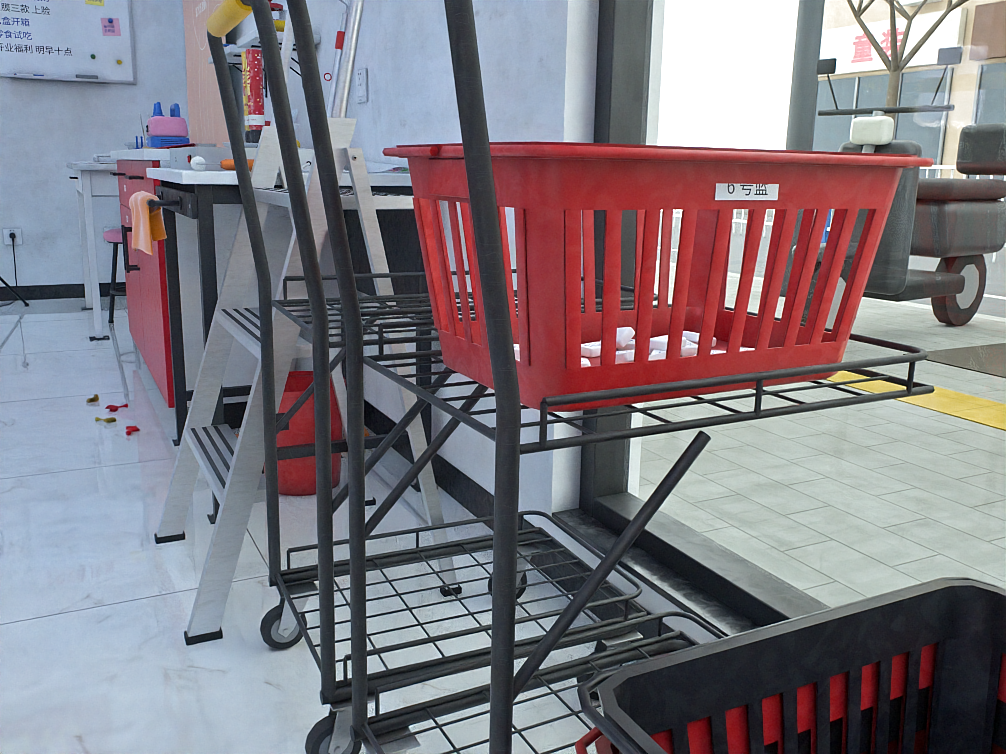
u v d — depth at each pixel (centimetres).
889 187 83.9
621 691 66.0
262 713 127.8
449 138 197.3
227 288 179.5
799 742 77.0
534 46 160.6
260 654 143.1
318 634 149.5
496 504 66.1
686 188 72.9
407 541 187.2
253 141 272.6
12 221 483.4
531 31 161.2
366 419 267.8
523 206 69.3
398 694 133.1
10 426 261.6
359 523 99.1
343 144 140.2
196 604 145.1
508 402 64.0
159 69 500.7
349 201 144.7
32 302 486.3
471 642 148.0
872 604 78.8
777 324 99.1
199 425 182.5
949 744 83.5
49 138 483.3
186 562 175.4
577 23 151.1
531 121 163.9
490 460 192.2
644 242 72.7
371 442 208.9
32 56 471.0
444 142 199.9
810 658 75.2
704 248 108.4
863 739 80.6
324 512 106.3
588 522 165.1
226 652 143.5
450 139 196.8
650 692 67.7
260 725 125.1
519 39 165.3
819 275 94.2
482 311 79.9
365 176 140.7
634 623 122.5
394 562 150.9
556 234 69.1
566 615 71.2
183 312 250.3
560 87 153.9
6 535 186.2
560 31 152.4
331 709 116.2
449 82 194.8
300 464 209.0
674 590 139.0
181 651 143.5
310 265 99.5
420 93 209.9
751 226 77.5
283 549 182.1
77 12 476.1
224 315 172.4
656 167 70.8
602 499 166.2
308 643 122.0
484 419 193.2
